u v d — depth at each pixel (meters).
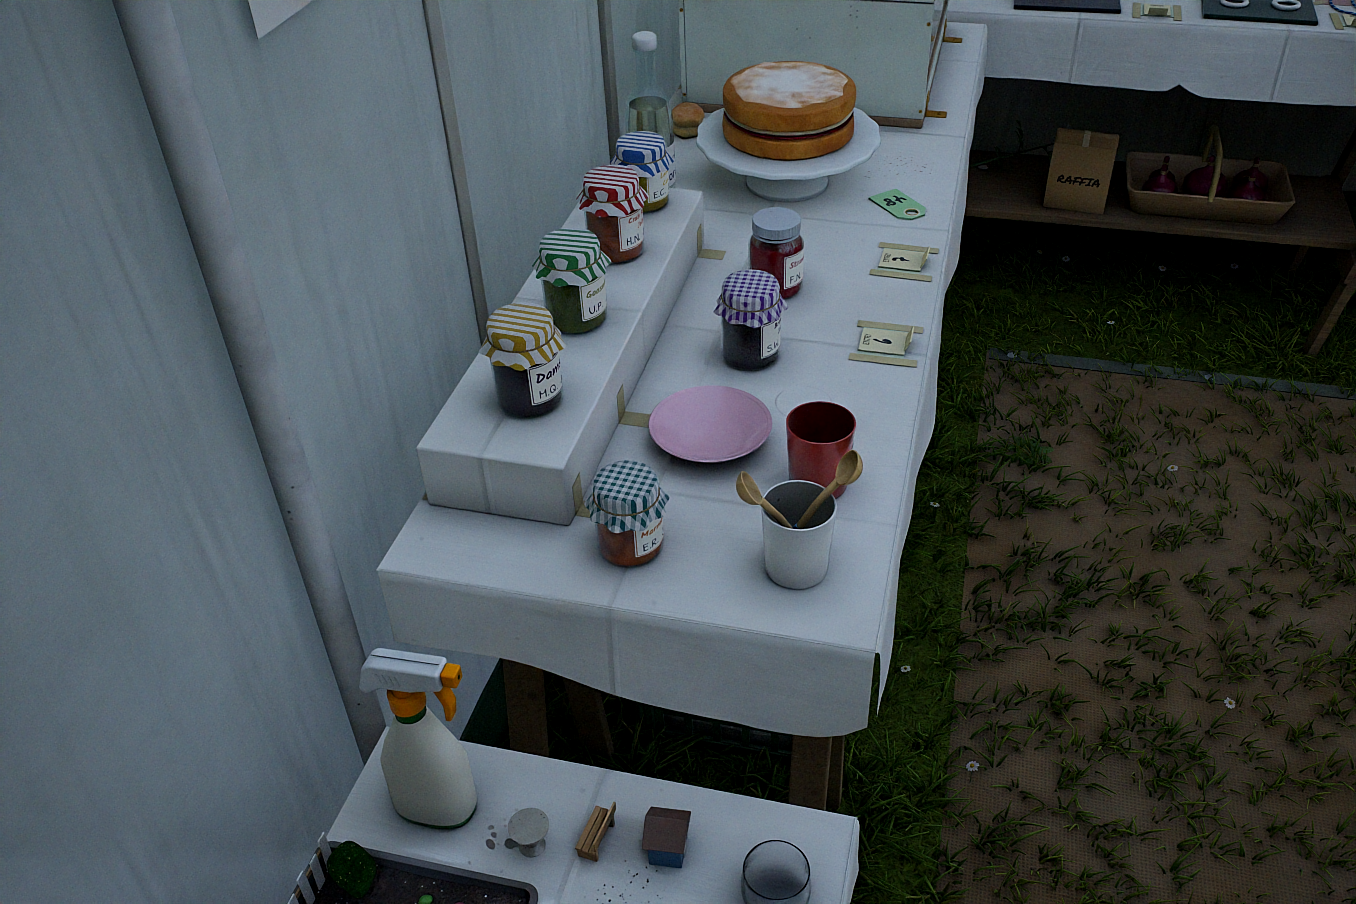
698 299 1.601
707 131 1.807
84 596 0.942
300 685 1.301
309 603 1.291
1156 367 2.694
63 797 0.955
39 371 0.862
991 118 3.065
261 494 1.172
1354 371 2.666
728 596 1.187
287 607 1.250
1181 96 2.920
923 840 1.810
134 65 0.905
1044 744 1.934
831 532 1.160
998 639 2.104
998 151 2.841
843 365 1.477
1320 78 2.277
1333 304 2.614
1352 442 2.478
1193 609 2.143
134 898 1.062
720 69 1.993
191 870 1.144
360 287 1.308
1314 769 1.881
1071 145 2.645
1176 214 2.659
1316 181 2.774
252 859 1.241
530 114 1.729
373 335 1.351
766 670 1.172
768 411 1.368
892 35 1.889
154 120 0.929
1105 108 2.977
